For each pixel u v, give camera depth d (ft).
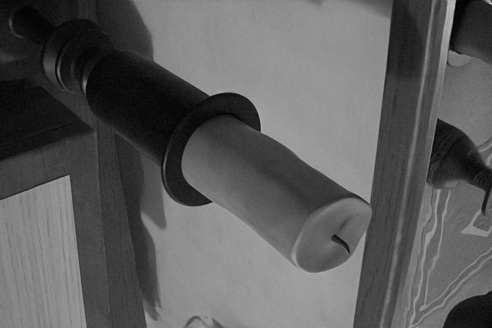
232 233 1.642
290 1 1.130
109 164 1.816
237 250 1.659
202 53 1.413
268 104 1.305
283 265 1.515
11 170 1.278
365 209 0.724
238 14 1.259
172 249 1.978
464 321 0.444
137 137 0.870
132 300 2.144
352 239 0.748
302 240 0.692
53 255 1.450
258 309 1.705
